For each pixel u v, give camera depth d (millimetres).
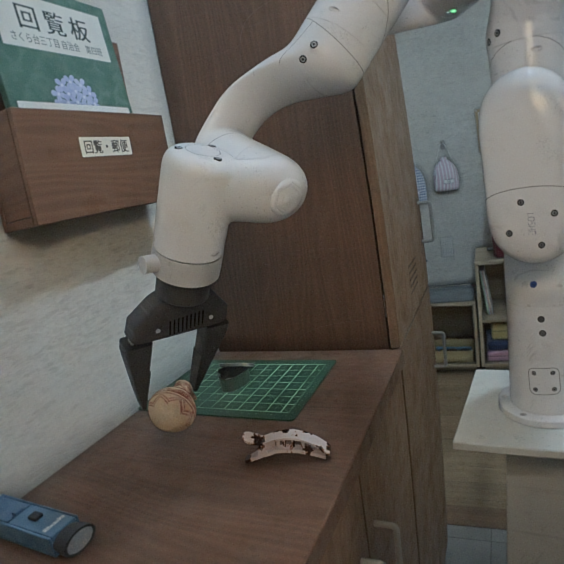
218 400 787
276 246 928
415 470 973
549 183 429
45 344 652
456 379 2723
